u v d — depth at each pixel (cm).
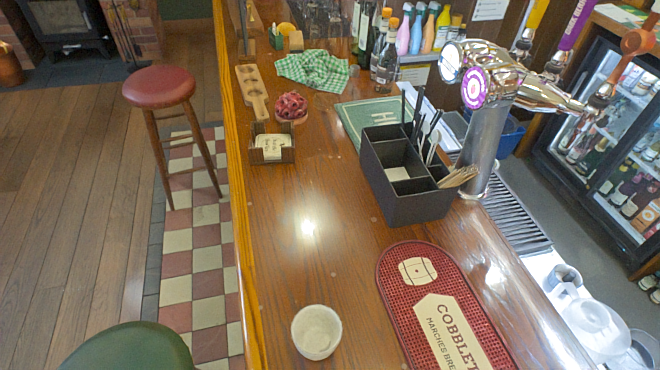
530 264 97.7
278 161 95.6
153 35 323.2
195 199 222.1
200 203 220.1
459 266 75.6
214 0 172.7
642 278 195.6
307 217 84.0
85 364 85.6
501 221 89.5
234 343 164.2
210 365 157.4
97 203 216.9
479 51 73.0
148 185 228.5
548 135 235.8
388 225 82.9
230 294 180.3
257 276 73.1
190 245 199.1
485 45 73.7
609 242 207.7
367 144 87.9
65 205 214.9
